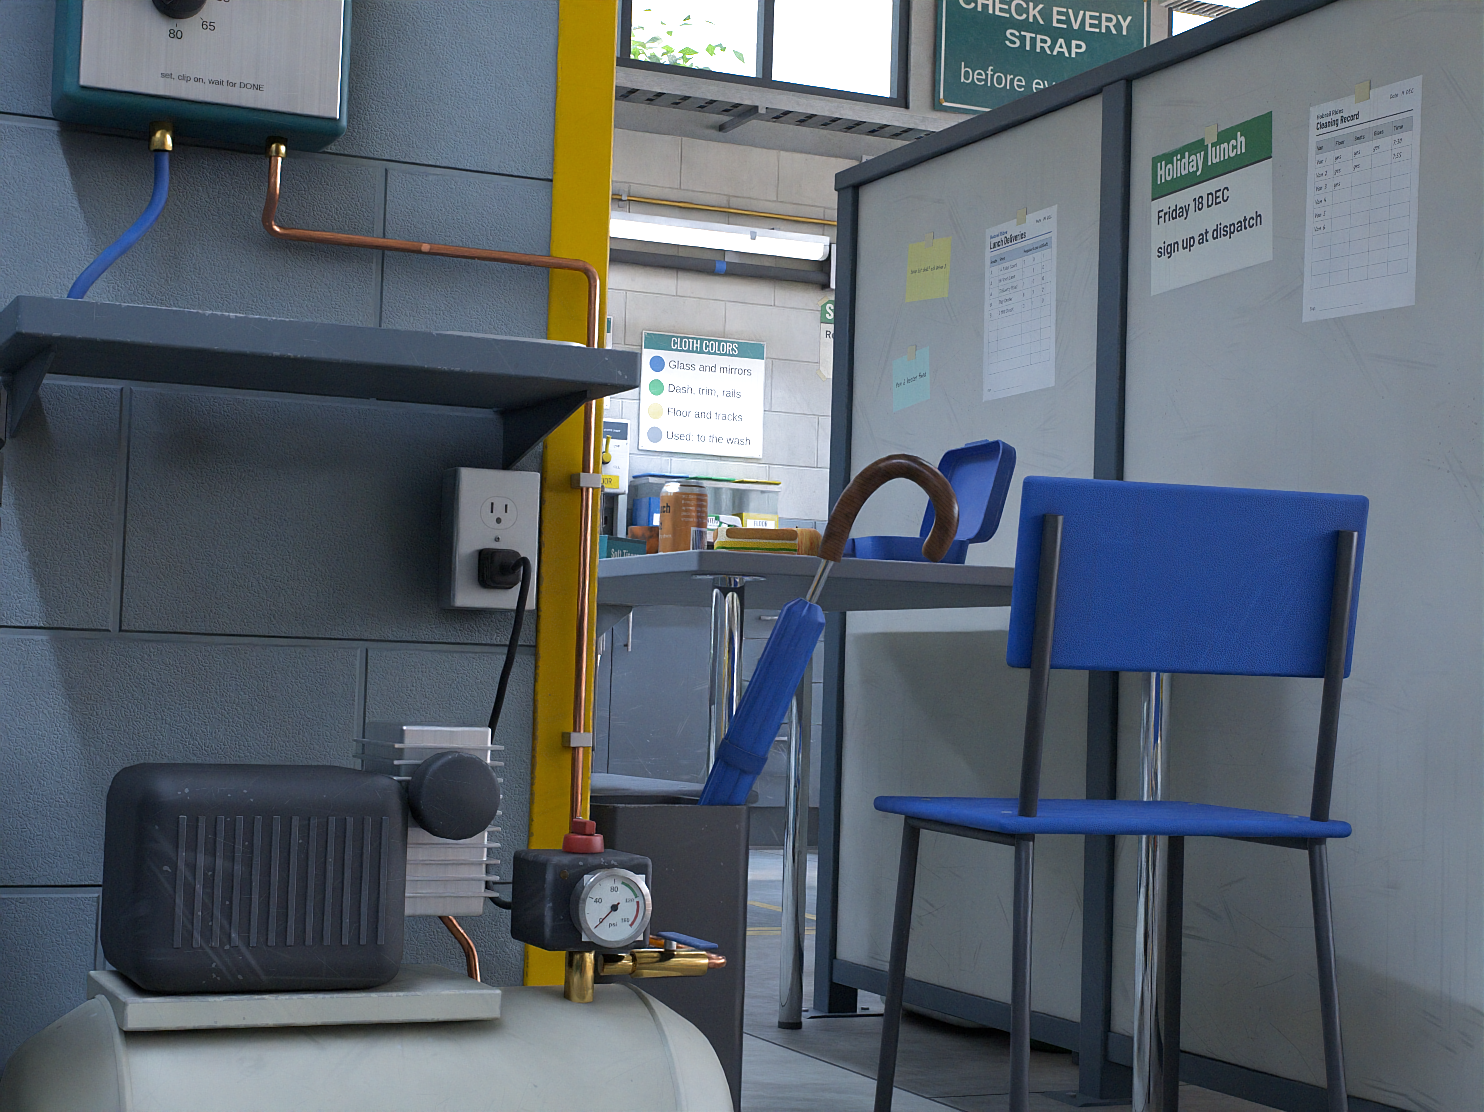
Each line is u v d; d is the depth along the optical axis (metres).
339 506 1.942
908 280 4.029
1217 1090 3.111
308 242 1.940
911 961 3.898
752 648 8.199
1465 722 2.727
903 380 4.027
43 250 1.851
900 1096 3.350
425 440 1.975
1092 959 3.385
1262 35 3.151
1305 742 2.991
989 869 3.685
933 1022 4.103
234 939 1.634
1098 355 3.452
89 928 1.847
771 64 9.079
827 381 9.011
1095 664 2.462
